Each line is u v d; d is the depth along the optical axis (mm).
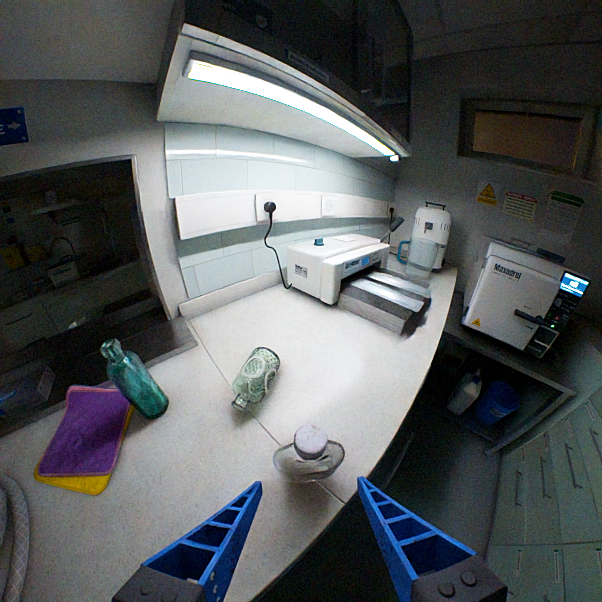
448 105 703
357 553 388
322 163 674
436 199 1064
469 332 738
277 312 571
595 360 276
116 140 215
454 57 497
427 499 556
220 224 459
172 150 313
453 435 850
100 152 202
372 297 558
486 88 510
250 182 507
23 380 144
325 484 184
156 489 139
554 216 535
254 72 173
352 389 336
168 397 282
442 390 1030
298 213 642
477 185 826
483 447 716
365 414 286
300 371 377
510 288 509
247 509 59
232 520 53
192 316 519
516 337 521
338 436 252
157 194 340
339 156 723
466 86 569
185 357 382
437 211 790
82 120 145
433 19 318
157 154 297
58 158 144
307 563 360
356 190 902
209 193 403
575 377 360
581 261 471
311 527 132
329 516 145
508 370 930
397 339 464
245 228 561
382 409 292
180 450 201
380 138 469
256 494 75
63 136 133
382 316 503
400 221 737
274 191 539
